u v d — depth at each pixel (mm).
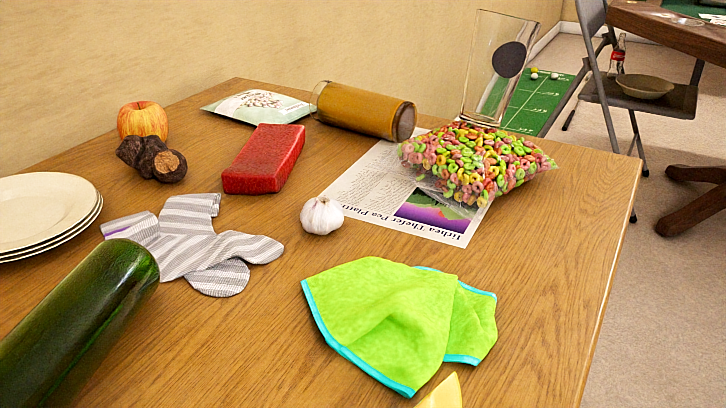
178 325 519
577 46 4084
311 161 811
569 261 600
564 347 491
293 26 1356
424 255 612
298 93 1061
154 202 713
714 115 2921
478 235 644
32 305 542
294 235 647
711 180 2096
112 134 902
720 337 1513
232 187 722
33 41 805
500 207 698
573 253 613
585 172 778
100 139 885
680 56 3876
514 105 3026
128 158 748
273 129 838
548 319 522
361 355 478
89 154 838
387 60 1861
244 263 595
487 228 657
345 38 1586
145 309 538
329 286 544
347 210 693
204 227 655
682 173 2232
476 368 472
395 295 501
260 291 561
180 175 742
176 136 892
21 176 715
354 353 481
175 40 1043
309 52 1445
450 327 504
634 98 1915
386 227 660
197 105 1011
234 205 706
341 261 603
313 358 483
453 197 719
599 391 1362
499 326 515
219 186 749
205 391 452
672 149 2557
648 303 1640
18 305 542
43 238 594
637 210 2094
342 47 1584
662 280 1732
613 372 1413
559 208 695
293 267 595
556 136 2685
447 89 2464
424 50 2119
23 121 823
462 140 734
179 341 501
